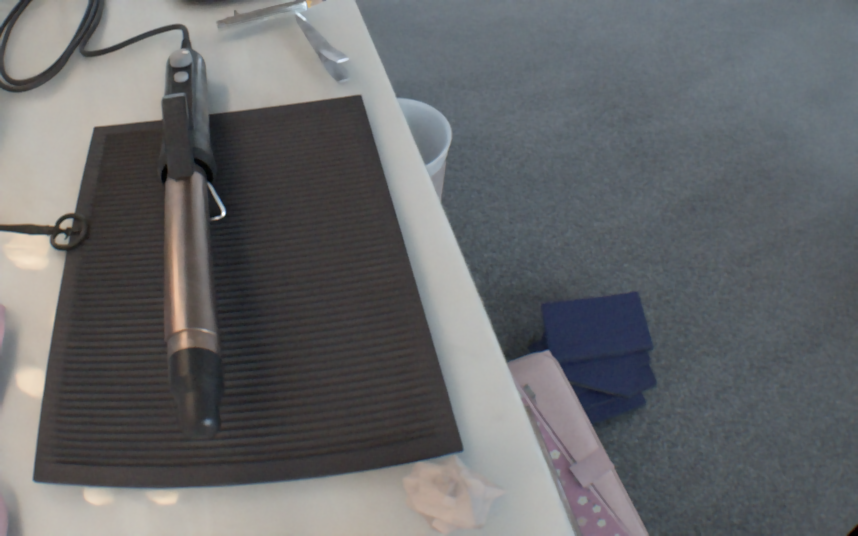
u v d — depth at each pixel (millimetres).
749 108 1507
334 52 535
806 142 1347
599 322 974
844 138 1324
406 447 251
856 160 1245
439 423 261
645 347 908
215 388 242
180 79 470
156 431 265
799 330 901
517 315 1097
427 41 1961
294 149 452
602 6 2050
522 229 1287
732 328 958
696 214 1233
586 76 1731
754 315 967
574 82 1713
